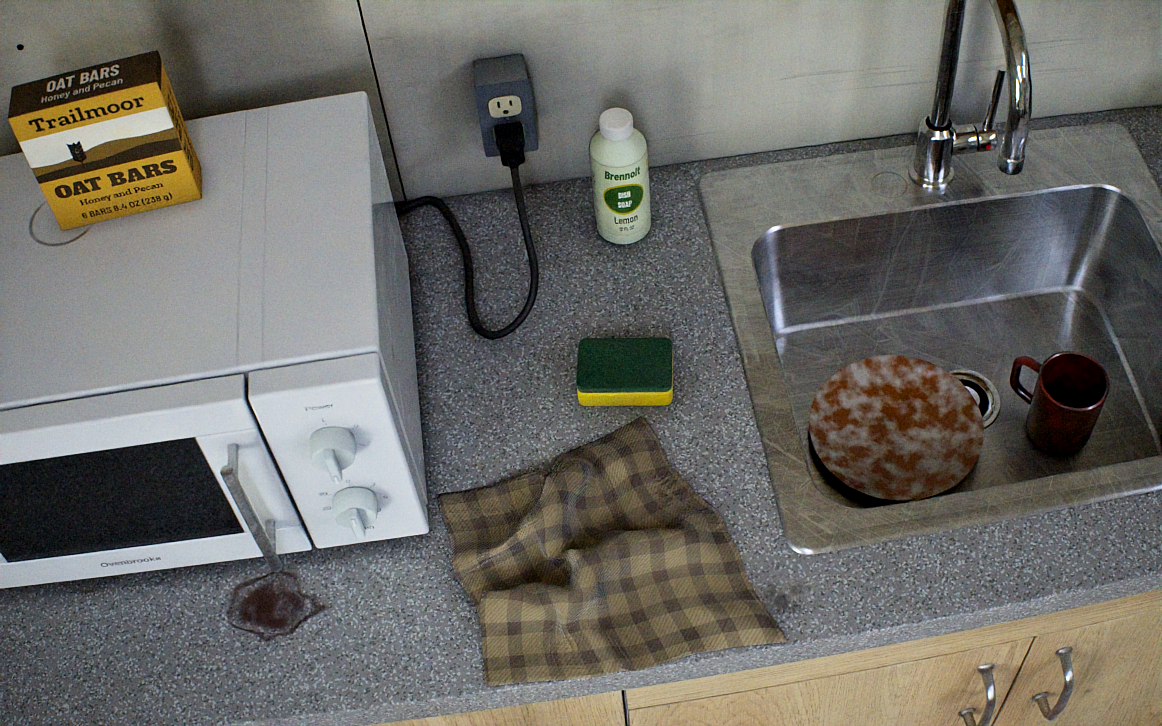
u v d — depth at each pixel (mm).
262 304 1202
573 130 1581
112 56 1399
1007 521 1326
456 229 1593
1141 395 1598
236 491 1171
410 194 1626
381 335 1195
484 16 1434
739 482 1377
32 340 1197
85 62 1399
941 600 1282
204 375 1162
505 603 1287
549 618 1290
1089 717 1697
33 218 1289
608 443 1407
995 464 1563
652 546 1316
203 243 1251
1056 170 1596
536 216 1607
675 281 1535
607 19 1459
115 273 1237
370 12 1409
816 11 1484
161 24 1377
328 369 1156
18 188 1317
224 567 1357
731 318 1497
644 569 1319
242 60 1432
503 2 1423
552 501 1329
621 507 1357
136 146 1216
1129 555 1291
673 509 1357
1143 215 1548
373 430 1201
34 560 1303
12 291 1235
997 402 1611
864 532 1328
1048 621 1420
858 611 1283
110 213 1272
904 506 1343
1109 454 1557
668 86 1546
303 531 1318
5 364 1183
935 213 1584
